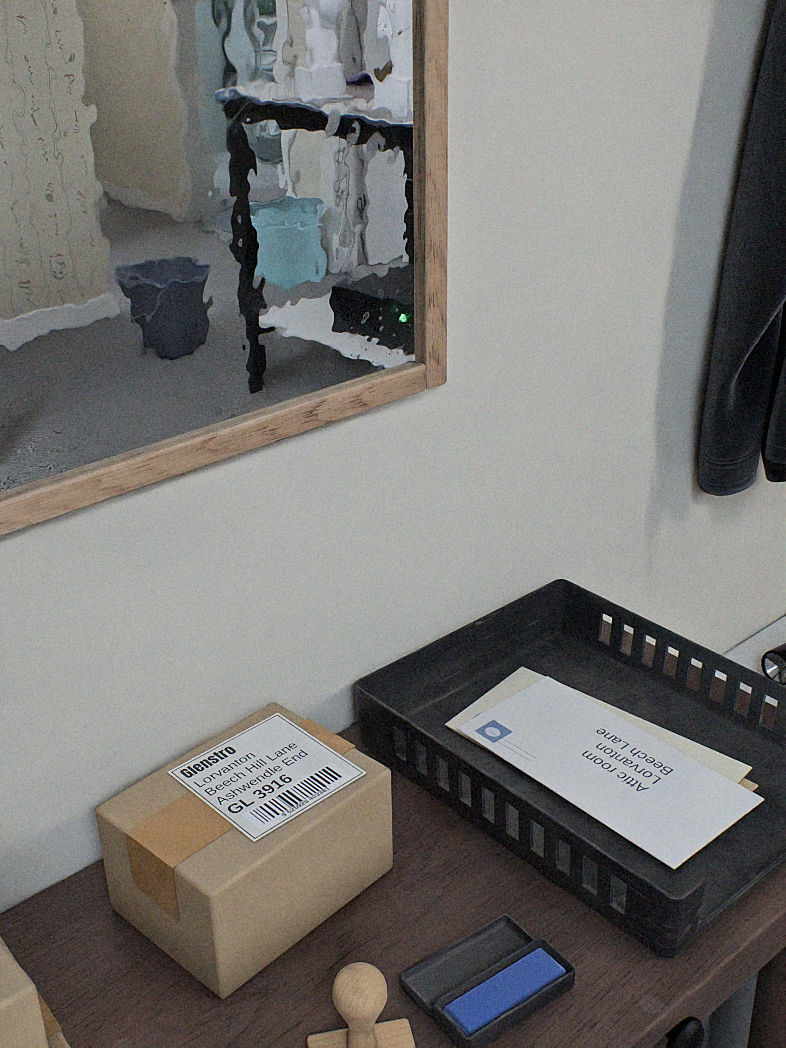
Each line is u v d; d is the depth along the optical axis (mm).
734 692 997
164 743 908
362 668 1028
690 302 1161
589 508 1167
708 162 1104
